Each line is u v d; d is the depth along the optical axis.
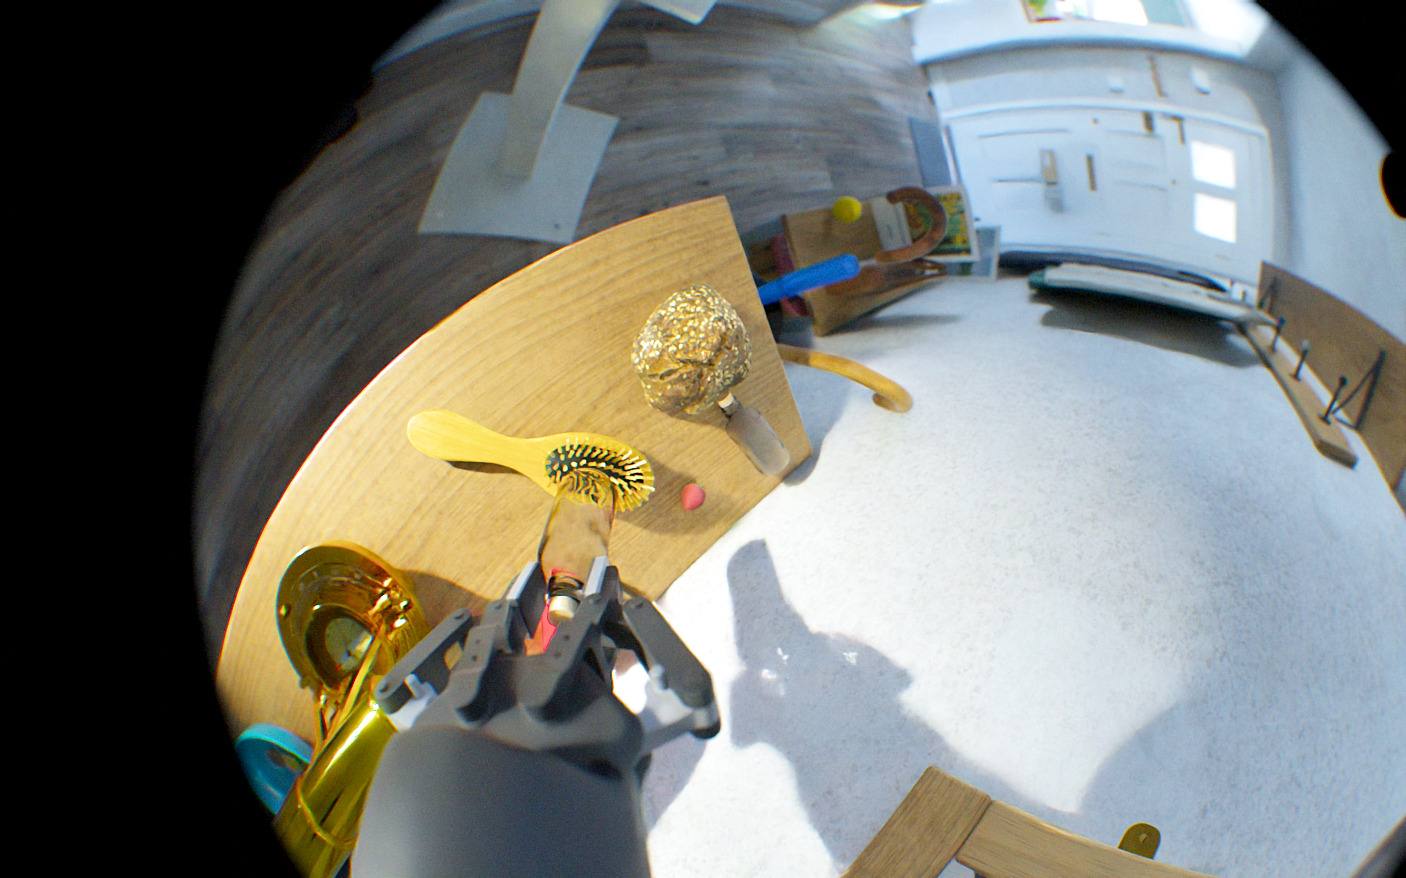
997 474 0.368
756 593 0.328
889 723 0.220
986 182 1.687
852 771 0.200
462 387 0.154
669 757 0.224
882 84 1.038
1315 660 0.116
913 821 0.152
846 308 0.861
